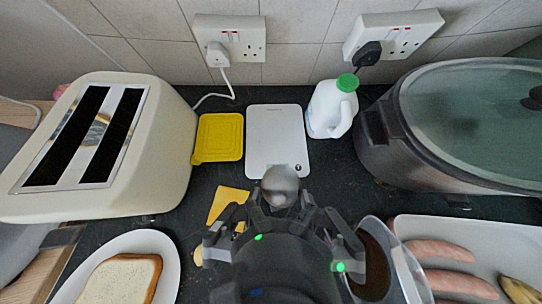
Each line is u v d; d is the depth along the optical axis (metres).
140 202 0.297
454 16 0.395
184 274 0.380
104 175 0.301
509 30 0.442
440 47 0.464
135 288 0.348
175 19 0.373
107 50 0.451
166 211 0.402
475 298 0.384
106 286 0.351
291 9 0.355
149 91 0.333
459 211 0.442
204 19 0.354
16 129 0.429
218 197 0.434
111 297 0.345
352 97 0.359
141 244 0.389
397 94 0.340
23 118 0.545
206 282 0.375
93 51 0.466
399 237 0.412
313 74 0.532
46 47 0.464
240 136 0.460
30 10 0.390
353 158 0.484
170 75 0.527
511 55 0.498
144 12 0.364
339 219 0.178
